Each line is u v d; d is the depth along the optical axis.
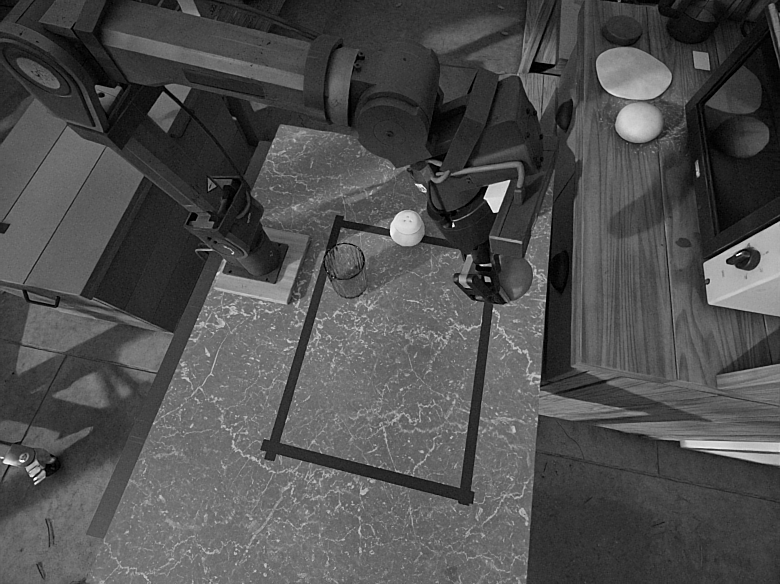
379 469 0.562
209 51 0.268
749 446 1.041
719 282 0.598
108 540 0.530
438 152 0.307
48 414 1.427
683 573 1.236
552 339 0.789
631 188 0.721
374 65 0.272
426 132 0.274
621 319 0.624
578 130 0.803
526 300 0.661
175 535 0.532
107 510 0.546
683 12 0.833
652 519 1.293
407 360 0.622
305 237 0.694
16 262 1.043
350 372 0.615
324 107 0.281
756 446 1.021
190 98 1.293
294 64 0.272
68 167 1.164
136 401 1.443
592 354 0.603
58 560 1.255
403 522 0.537
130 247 1.167
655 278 0.651
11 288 1.193
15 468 1.358
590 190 0.719
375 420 0.588
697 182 0.688
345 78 0.267
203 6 1.306
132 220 1.138
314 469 0.562
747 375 0.533
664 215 0.699
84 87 0.291
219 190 0.496
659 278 0.651
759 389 0.541
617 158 0.747
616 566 1.243
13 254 1.053
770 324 0.620
